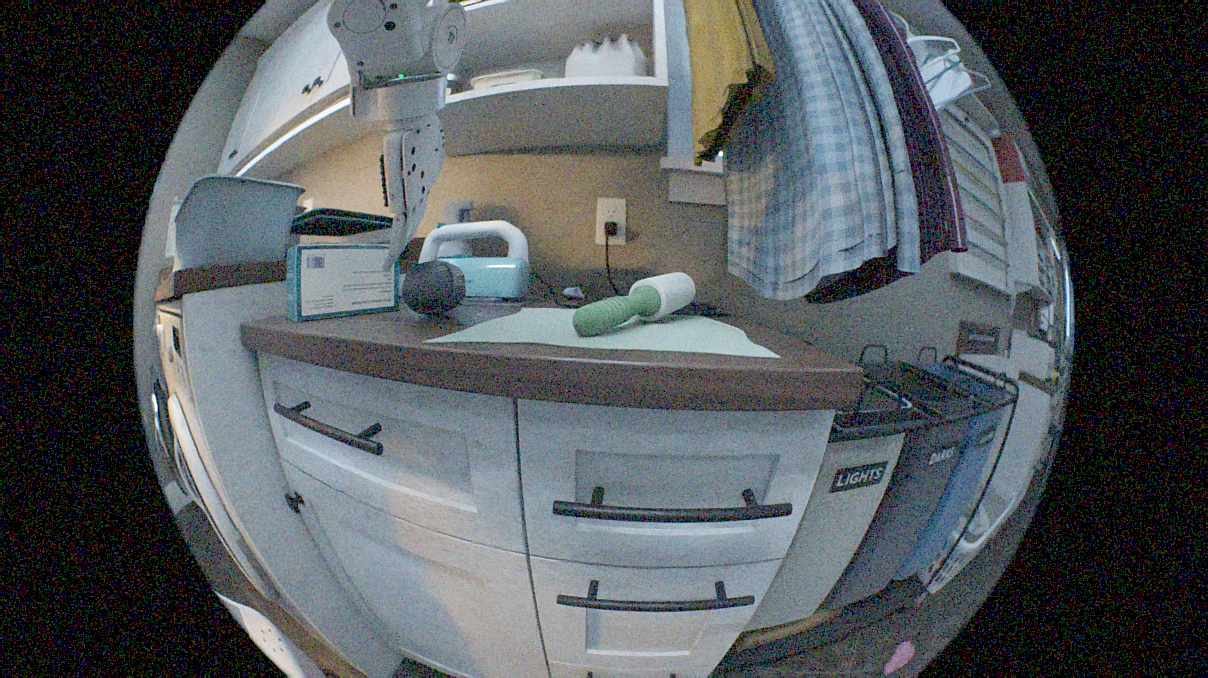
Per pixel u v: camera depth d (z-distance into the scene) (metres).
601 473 0.271
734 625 0.283
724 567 0.268
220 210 0.206
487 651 0.350
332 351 0.247
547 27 0.588
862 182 0.216
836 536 0.418
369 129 0.799
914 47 0.469
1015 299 0.605
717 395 0.219
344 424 0.296
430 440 0.284
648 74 0.590
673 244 0.810
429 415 0.271
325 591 0.320
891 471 0.411
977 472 0.373
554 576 0.287
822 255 0.279
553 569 0.285
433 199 0.848
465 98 0.504
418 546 0.303
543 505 0.272
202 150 0.397
